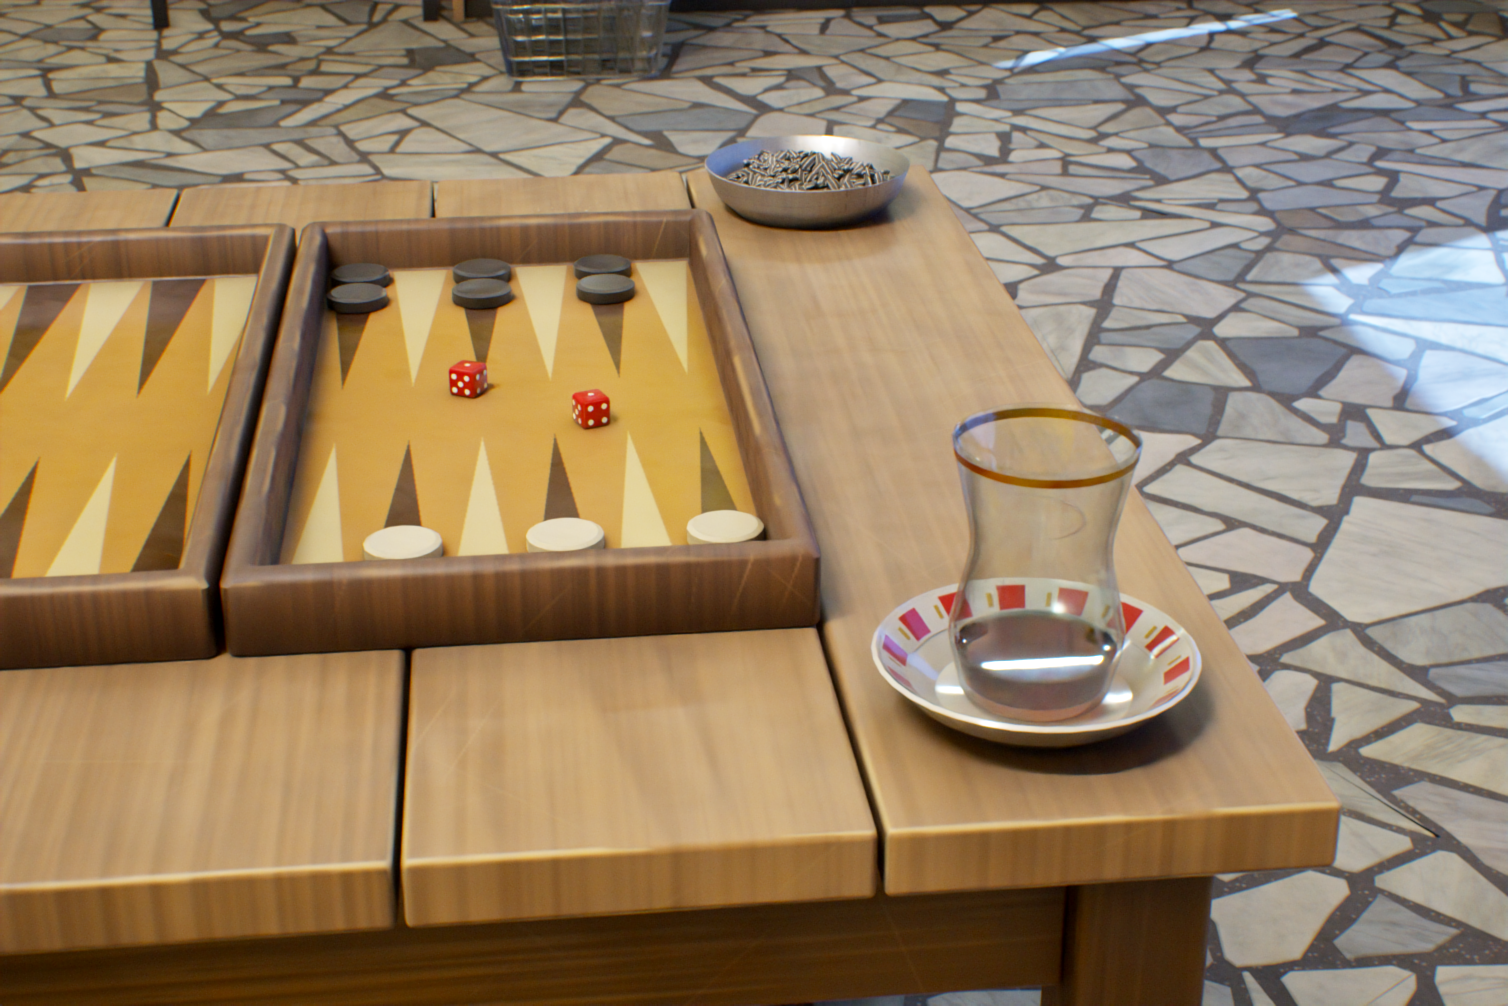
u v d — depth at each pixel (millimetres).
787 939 725
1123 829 673
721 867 663
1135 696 726
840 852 665
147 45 3801
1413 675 1798
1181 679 712
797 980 732
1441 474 2157
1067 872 677
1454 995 1417
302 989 712
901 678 717
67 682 747
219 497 810
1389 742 1701
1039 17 3988
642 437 921
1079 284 2667
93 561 816
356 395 963
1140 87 3532
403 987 716
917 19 3979
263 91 3518
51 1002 704
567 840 660
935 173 3094
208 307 1066
